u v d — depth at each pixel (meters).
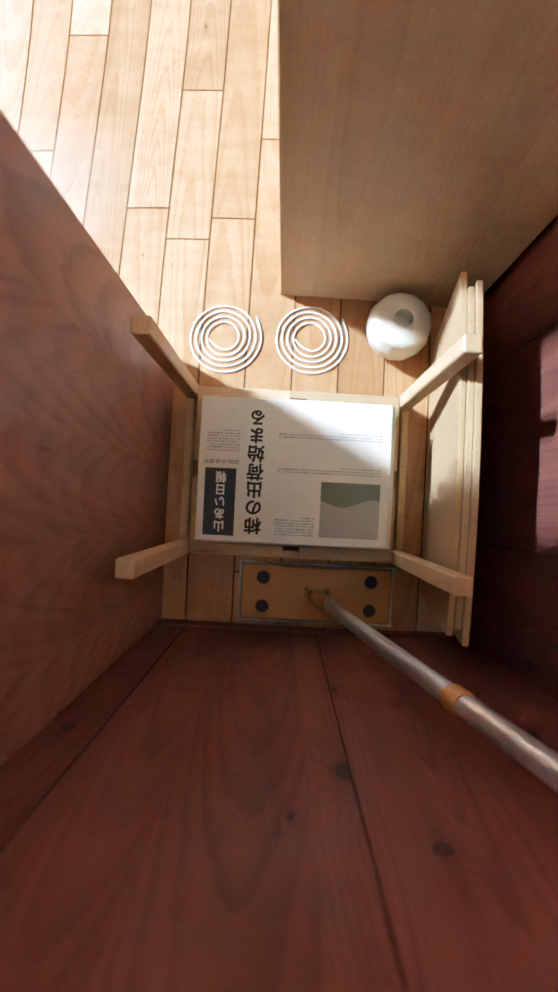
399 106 0.411
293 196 0.566
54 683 0.435
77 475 0.475
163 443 0.814
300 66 0.375
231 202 0.863
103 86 0.863
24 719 0.377
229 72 0.863
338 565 0.852
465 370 0.576
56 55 0.863
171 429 0.863
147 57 0.863
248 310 0.863
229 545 0.801
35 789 0.318
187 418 0.823
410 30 0.335
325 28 0.339
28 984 0.178
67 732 0.411
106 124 0.863
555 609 0.561
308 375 0.863
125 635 0.653
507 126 0.421
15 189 0.316
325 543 0.761
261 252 0.863
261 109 0.863
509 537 0.702
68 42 0.864
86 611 0.512
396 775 0.375
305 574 0.847
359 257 0.708
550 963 0.199
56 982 0.180
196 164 0.863
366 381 0.863
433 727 0.469
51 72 0.863
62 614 0.452
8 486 0.348
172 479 0.863
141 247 0.863
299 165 0.507
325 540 0.761
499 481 0.748
